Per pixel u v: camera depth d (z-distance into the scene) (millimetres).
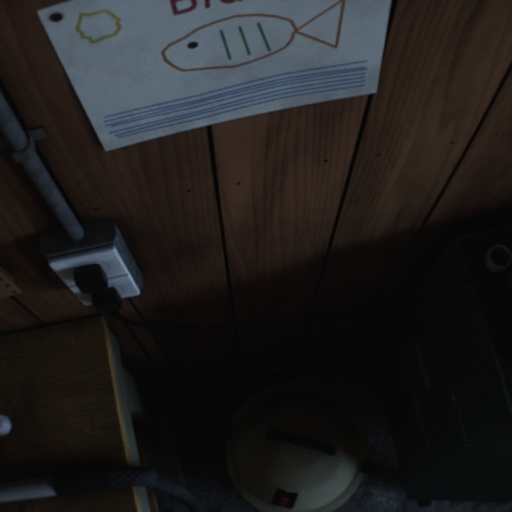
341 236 947
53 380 989
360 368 1900
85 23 421
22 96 479
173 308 1090
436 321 1162
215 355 1507
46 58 445
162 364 1481
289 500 1363
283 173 717
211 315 1181
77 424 963
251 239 879
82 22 419
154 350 1340
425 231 1011
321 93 575
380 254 1070
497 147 769
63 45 436
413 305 1288
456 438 1153
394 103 623
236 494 1759
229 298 1107
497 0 488
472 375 1022
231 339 1391
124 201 691
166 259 876
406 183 817
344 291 1235
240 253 920
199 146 621
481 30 528
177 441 1817
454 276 1027
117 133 560
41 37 422
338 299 1281
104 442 953
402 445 1592
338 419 1420
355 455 1428
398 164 759
